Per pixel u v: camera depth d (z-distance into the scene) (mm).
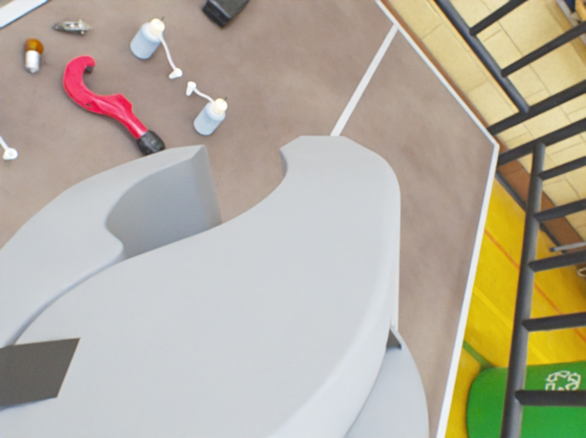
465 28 1179
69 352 55
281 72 877
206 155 149
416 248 969
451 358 927
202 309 60
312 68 940
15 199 528
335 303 59
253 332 55
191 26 773
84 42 642
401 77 1149
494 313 2535
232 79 794
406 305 892
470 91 2773
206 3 783
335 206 81
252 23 870
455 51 2629
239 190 729
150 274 68
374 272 63
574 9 2229
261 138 793
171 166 116
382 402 60
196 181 128
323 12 1026
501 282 2687
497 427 1966
